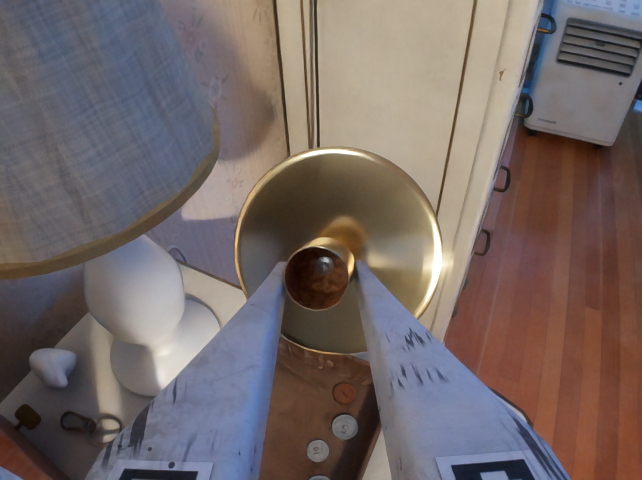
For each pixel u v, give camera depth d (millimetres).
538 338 1278
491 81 610
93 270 295
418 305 203
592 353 1232
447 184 762
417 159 754
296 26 678
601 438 1053
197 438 77
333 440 339
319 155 200
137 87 190
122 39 180
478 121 660
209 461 71
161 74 205
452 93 648
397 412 86
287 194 205
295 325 214
